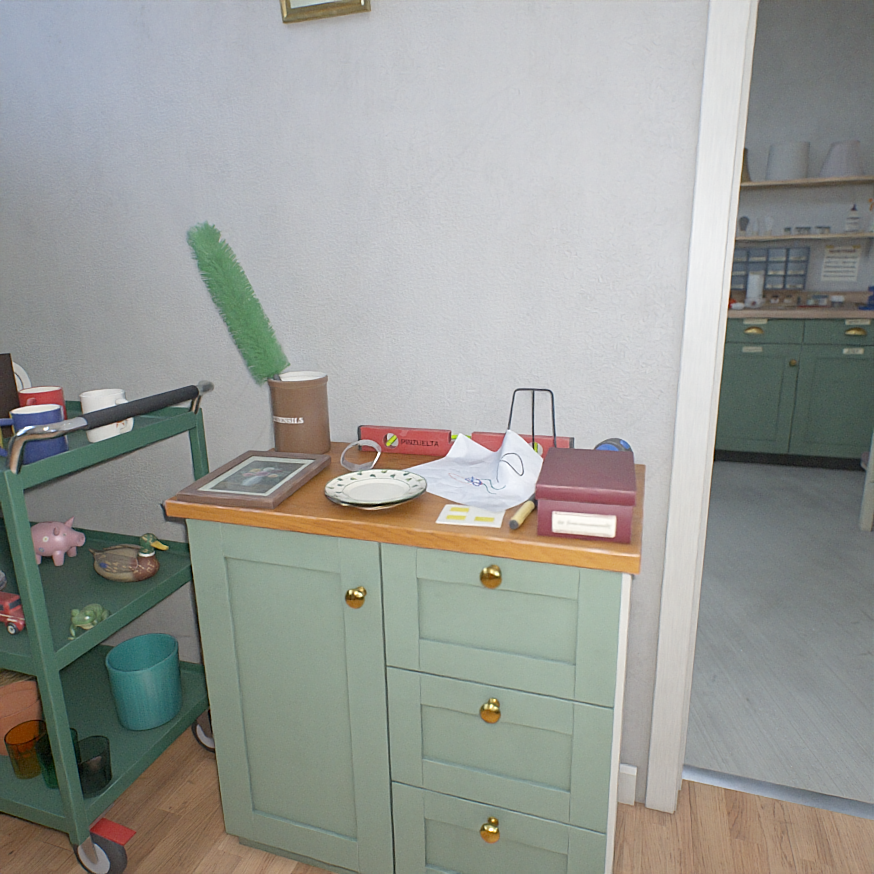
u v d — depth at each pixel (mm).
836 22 3623
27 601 1077
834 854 1324
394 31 1207
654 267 1168
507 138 1191
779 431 3672
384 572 1025
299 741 1187
